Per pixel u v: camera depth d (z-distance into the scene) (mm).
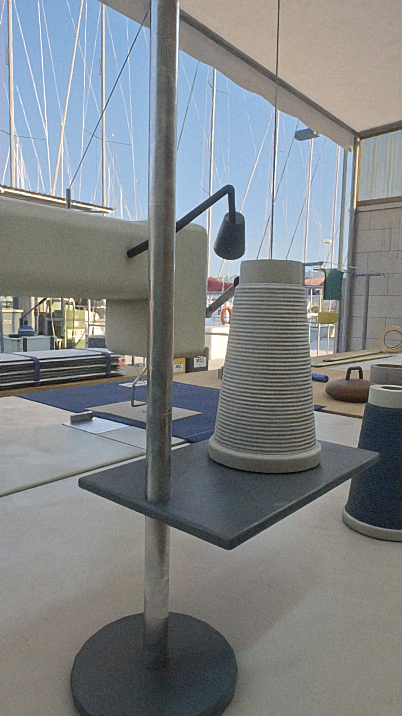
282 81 3931
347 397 949
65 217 533
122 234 590
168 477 227
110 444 621
